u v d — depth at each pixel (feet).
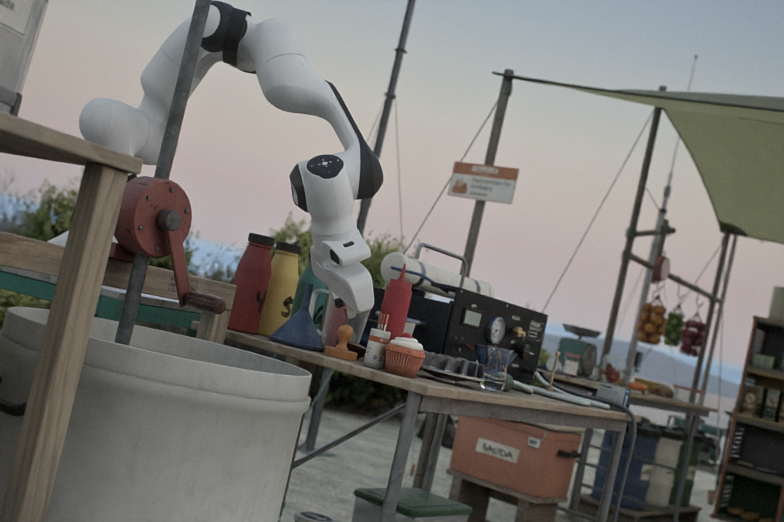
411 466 20.214
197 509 4.590
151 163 7.341
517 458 13.171
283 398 4.901
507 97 14.643
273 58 6.480
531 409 6.907
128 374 4.463
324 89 6.501
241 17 6.561
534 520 13.233
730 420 27.274
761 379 21.942
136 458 4.466
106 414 4.456
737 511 21.219
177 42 6.889
